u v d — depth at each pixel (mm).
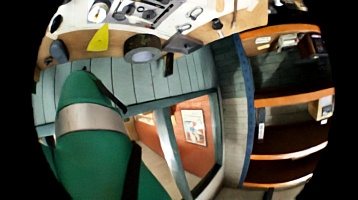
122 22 126
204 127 1272
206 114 1244
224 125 1071
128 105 353
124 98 342
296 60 375
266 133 609
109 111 54
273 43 381
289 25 156
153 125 2394
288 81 496
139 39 215
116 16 100
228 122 1036
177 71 579
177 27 217
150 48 237
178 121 1668
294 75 432
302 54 216
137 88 389
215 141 1026
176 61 581
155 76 462
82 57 178
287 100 278
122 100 335
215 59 1037
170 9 132
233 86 943
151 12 125
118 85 327
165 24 205
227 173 1066
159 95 470
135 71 386
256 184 360
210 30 262
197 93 692
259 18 157
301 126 336
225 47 918
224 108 1053
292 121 469
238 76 889
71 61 161
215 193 908
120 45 236
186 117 1502
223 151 1038
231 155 1025
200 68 781
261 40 358
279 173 301
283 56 489
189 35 285
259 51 576
